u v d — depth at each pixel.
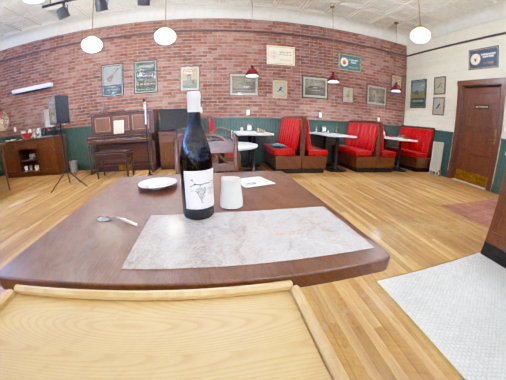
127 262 0.372
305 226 0.519
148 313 0.241
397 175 4.349
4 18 2.848
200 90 4.823
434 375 0.669
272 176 0.985
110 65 4.371
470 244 1.631
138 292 0.258
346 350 0.889
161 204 0.657
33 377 0.135
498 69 2.719
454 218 2.200
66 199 2.887
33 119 4.421
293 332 0.220
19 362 0.144
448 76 3.898
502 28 2.416
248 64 4.773
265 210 0.616
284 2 4.027
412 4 3.258
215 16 4.357
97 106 4.603
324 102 5.201
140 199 0.697
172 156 4.658
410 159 4.853
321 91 5.102
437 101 4.326
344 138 5.501
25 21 3.249
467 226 1.976
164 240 0.454
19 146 4.091
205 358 0.190
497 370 0.580
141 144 4.638
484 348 0.705
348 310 1.135
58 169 4.415
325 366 0.177
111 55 4.321
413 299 1.139
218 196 0.730
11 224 2.000
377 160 4.511
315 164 4.371
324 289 1.324
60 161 4.488
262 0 3.982
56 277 0.309
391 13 3.809
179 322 0.233
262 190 0.791
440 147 4.250
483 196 2.947
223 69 4.745
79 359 0.167
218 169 1.408
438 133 4.428
